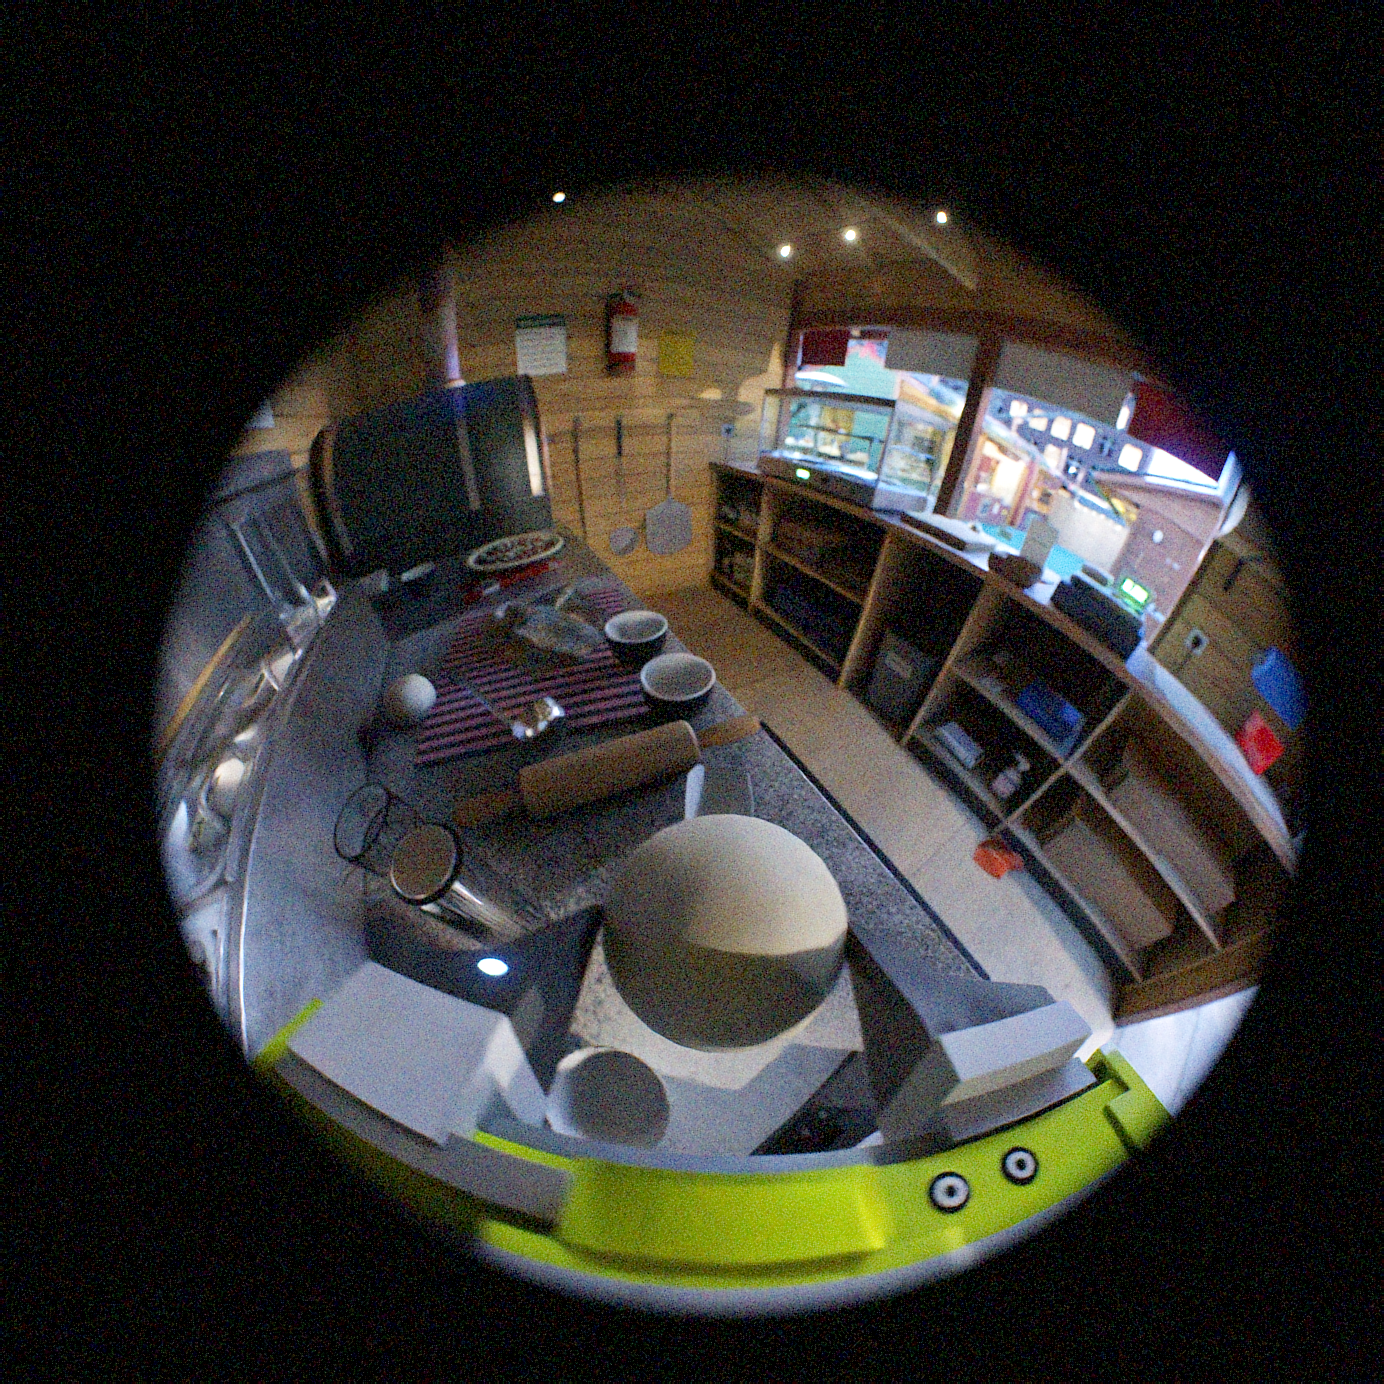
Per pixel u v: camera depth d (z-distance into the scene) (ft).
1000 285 1.907
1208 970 1.659
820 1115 0.623
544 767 1.139
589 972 0.897
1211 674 2.265
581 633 1.919
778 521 6.540
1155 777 2.798
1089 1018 2.721
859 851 1.232
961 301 2.492
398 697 1.321
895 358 3.991
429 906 0.496
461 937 0.889
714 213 2.343
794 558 6.280
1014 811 4.240
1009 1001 0.191
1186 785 2.856
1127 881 3.000
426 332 1.803
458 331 2.562
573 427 4.772
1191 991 1.711
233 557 0.843
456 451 2.379
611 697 1.636
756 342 4.919
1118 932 3.117
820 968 0.297
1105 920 3.262
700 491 7.085
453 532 2.839
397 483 2.198
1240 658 1.843
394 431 1.950
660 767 1.261
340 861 0.828
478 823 1.086
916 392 13.079
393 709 1.316
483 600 2.253
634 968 0.297
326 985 0.513
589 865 1.119
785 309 4.472
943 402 11.902
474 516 2.867
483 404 2.327
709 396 5.519
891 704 5.937
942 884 4.142
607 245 2.437
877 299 3.363
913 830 4.671
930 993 0.219
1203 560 1.917
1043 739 3.598
